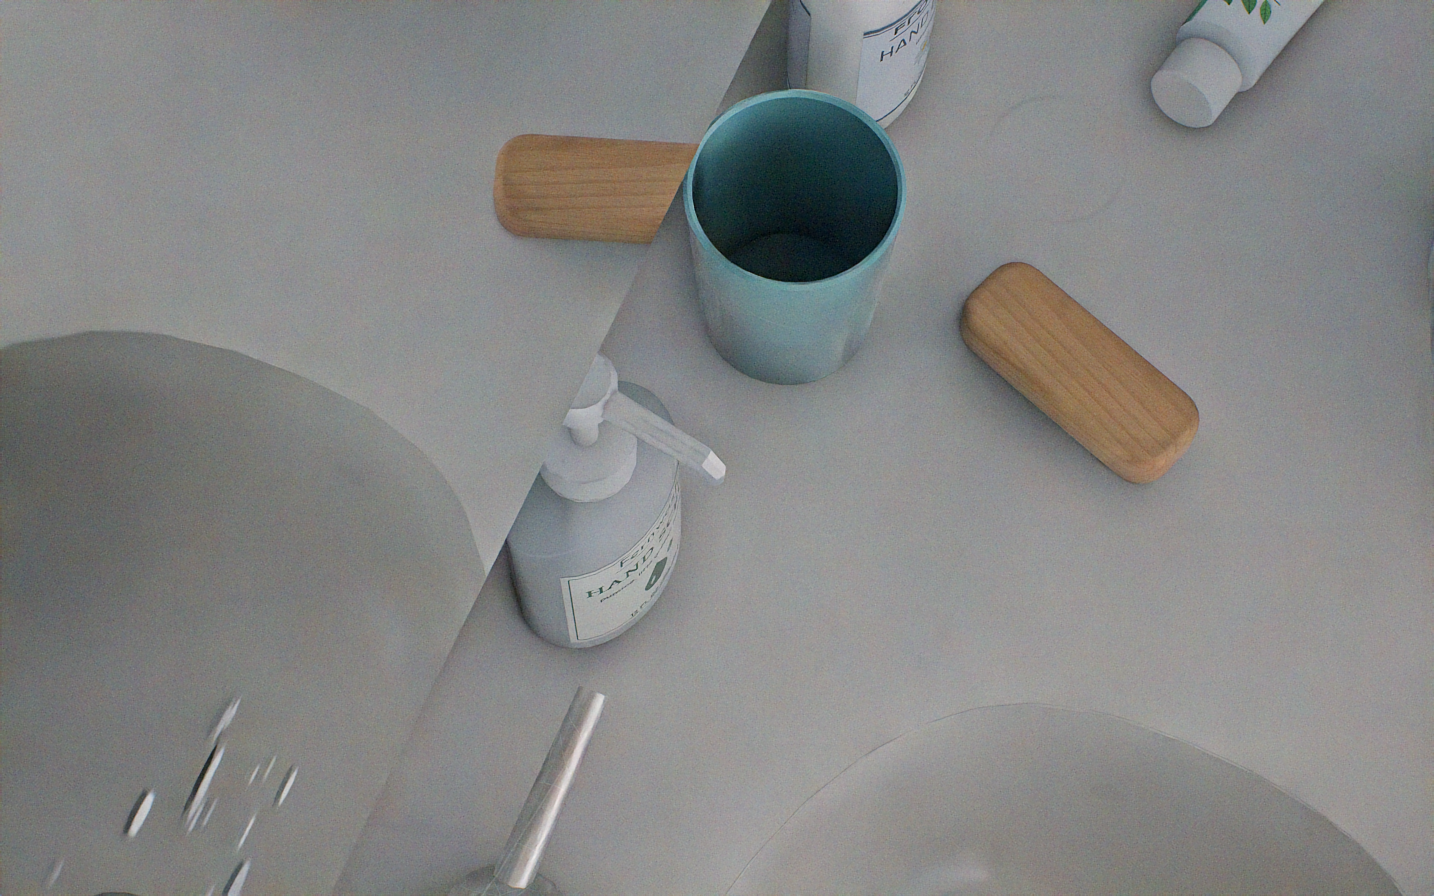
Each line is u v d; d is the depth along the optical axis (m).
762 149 0.932
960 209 1.002
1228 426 0.971
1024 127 1.014
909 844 1.028
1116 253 0.996
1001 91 1.020
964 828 1.028
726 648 0.939
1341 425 0.972
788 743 0.927
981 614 0.945
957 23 1.030
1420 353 0.982
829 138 0.923
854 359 0.979
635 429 0.782
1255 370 0.979
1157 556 0.953
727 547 0.953
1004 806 1.018
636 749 0.926
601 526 0.843
